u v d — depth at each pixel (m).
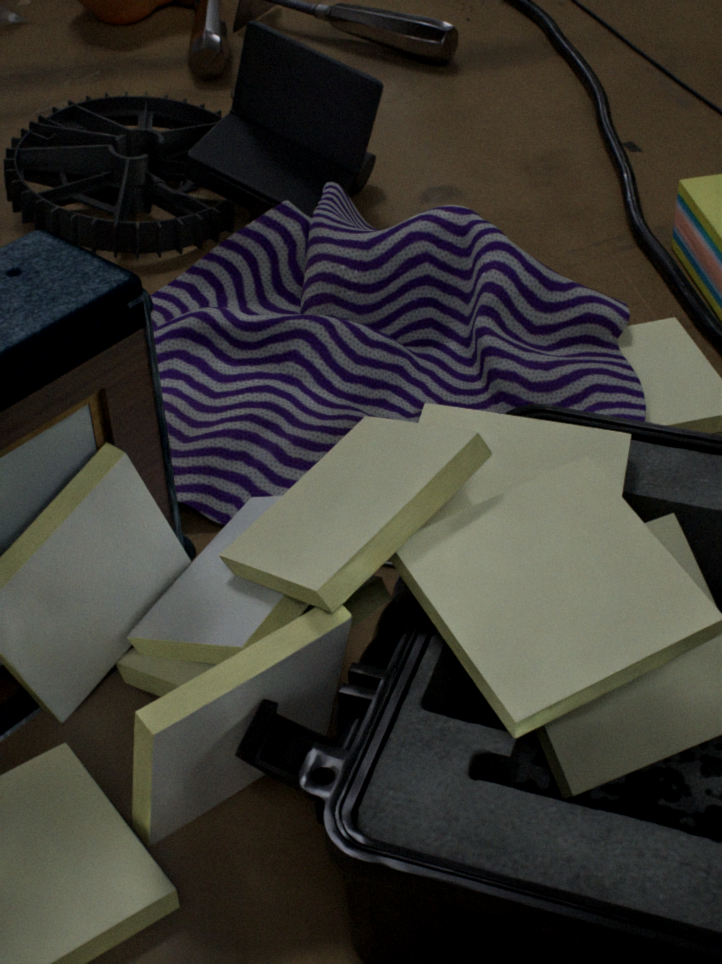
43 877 0.488
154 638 0.539
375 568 0.482
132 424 0.532
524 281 0.692
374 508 0.495
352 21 0.973
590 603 0.474
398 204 0.832
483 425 0.551
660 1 1.029
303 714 0.516
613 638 0.465
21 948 0.468
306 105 0.806
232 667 0.468
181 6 1.048
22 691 0.545
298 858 0.504
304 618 0.483
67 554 0.515
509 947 0.430
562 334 0.699
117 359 0.512
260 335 0.686
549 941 0.421
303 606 0.511
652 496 0.539
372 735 0.457
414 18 0.956
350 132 0.805
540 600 0.475
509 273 0.692
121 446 0.532
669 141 0.877
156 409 0.538
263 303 0.754
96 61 0.984
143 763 0.471
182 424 0.665
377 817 0.435
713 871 0.418
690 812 0.498
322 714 0.528
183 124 0.883
